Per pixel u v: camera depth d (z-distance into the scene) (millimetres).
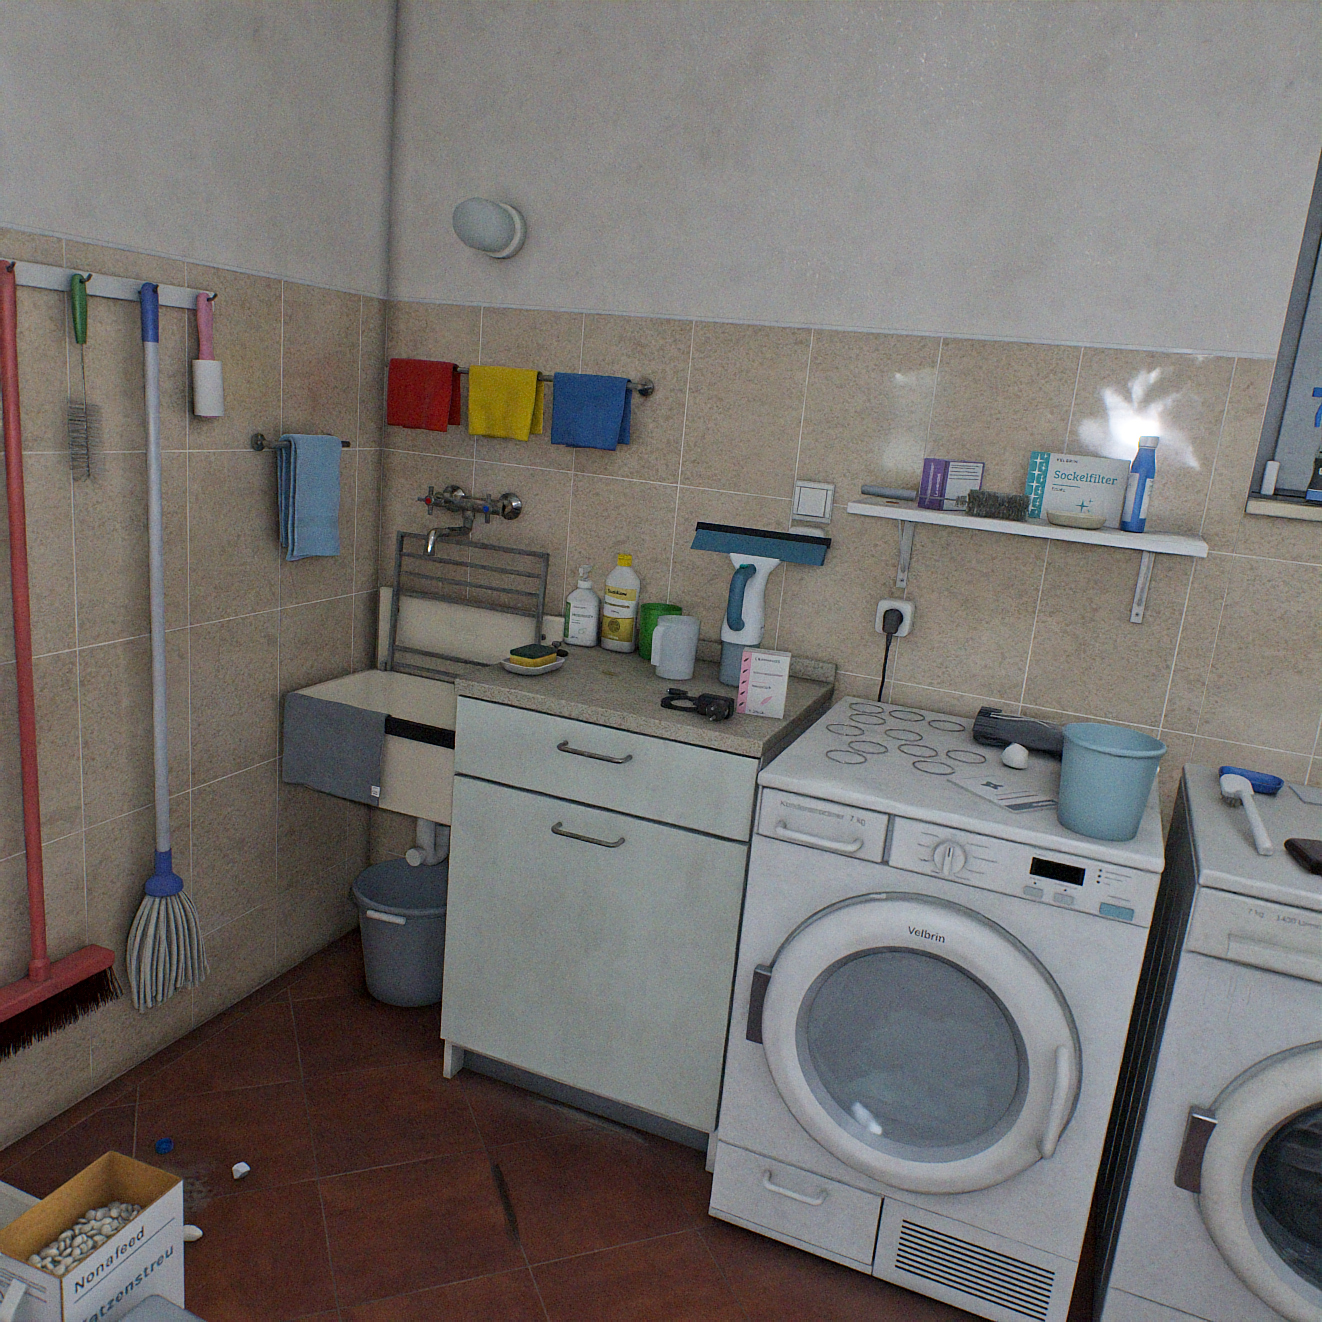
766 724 1961
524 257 2408
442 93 2412
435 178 2456
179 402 2055
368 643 2719
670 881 1979
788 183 2166
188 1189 1920
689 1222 1953
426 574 2655
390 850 2851
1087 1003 1627
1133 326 1982
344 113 2325
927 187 2071
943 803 1685
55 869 1979
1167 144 1911
